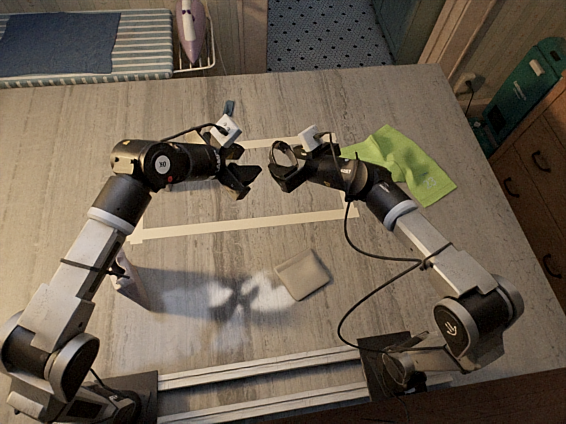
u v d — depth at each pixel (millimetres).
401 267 976
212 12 1525
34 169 1049
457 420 1591
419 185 1099
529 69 1840
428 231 521
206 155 552
